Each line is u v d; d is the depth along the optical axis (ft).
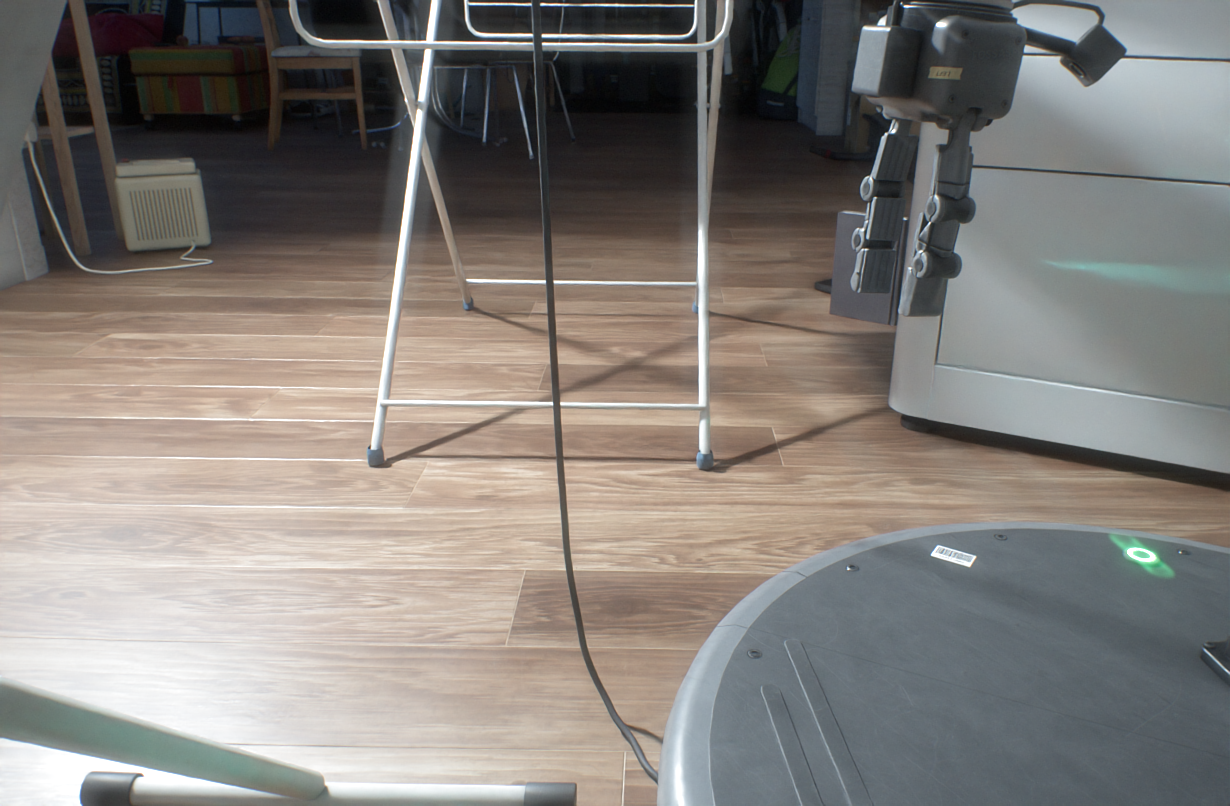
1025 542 2.102
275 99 15.027
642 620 3.277
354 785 2.460
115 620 3.271
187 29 21.713
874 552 2.055
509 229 9.626
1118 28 3.835
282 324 6.496
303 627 3.240
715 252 8.706
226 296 7.147
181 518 3.948
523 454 4.545
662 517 3.964
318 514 3.983
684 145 16.572
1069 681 1.656
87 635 3.189
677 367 5.734
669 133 18.415
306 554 3.683
